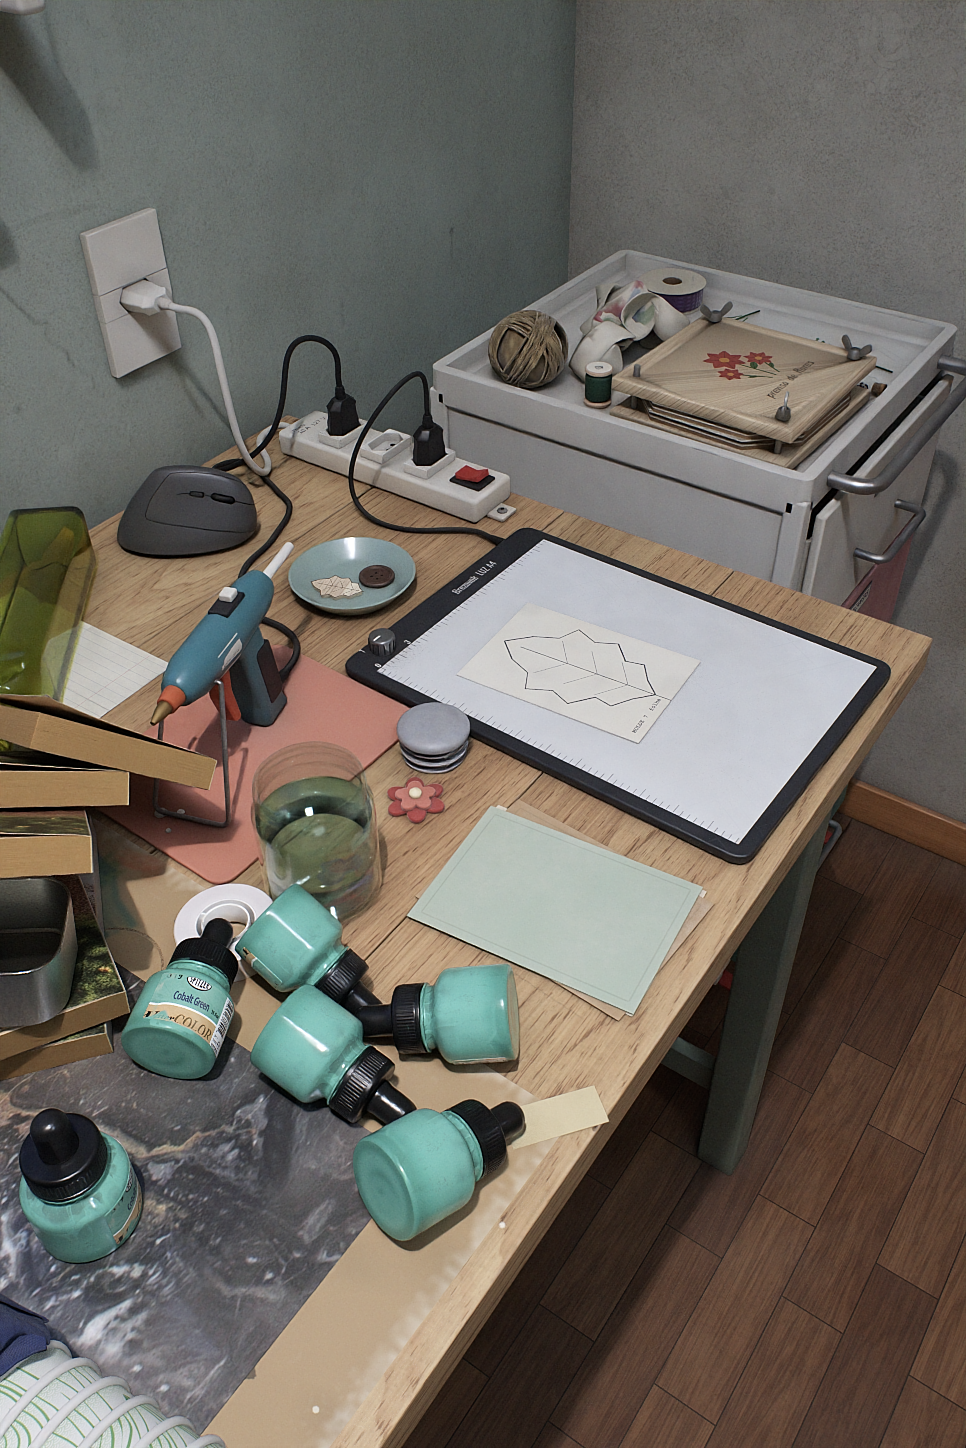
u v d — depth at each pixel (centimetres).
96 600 97.4
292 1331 54.4
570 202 152.9
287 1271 56.4
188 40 97.0
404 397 139.2
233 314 112.3
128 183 97.4
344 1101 60.1
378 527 105.2
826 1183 138.3
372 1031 63.9
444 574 99.6
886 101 125.2
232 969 65.8
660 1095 147.0
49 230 93.1
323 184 115.6
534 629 92.2
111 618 95.5
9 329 93.4
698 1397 121.4
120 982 64.2
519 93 135.7
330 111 112.8
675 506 110.3
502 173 138.7
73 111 91.0
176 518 100.1
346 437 110.8
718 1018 155.3
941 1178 138.6
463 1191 55.9
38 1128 52.6
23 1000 59.8
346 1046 60.7
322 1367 53.3
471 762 82.6
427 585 98.5
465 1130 57.7
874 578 128.9
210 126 102.0
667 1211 136.0
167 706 71.6
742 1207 136.3
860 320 128.2
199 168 102.7
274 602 96.9
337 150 115.5
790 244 139.5
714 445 106.6
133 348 102.9
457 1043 61.7
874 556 116.0
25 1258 57.0
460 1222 58.1
